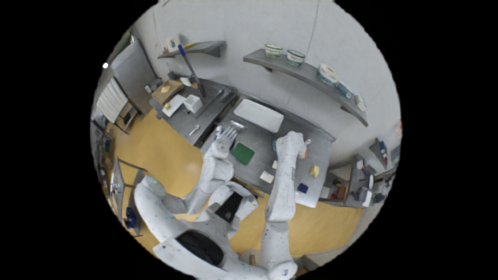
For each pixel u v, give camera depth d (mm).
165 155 1509
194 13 323
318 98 592
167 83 1155
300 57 340
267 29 379
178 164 1450
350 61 233
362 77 229
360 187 422
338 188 967
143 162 1369
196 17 369
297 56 340
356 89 319
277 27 341
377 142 298
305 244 663
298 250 606
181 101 924
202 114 862
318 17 150
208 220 259
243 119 858
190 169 1427
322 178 596
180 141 1663
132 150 1461
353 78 291
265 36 430
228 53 663
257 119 855
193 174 1391
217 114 860
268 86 776
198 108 861
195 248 79
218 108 893
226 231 245
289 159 360
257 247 776
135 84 1239
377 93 176
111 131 1552
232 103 1063
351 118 484
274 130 805
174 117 853
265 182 617
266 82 753
